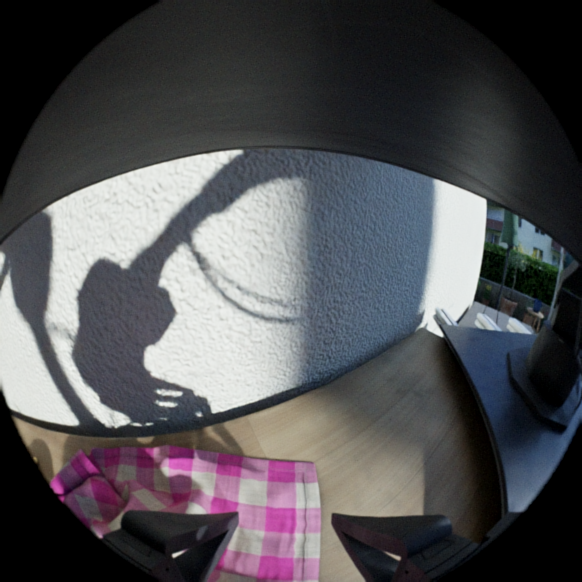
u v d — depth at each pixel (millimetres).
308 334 230
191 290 148
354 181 200
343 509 86
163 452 106
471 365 183
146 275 124
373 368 259
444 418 154
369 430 163
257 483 106
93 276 96
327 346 255
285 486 105
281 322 205
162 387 152
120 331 119
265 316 193
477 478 63
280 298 195
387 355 286
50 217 51
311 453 143
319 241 200
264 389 221
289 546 54
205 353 169
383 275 276
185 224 131
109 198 88
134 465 85
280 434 163
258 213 159
